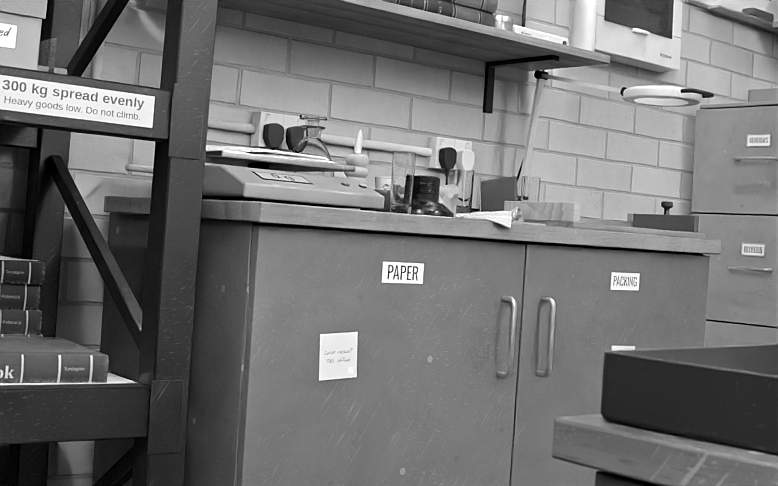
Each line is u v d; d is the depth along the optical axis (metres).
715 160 3.274
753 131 3.179
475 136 2.833
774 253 3.089
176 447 1.602
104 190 2.191
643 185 3.265
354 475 1.837
